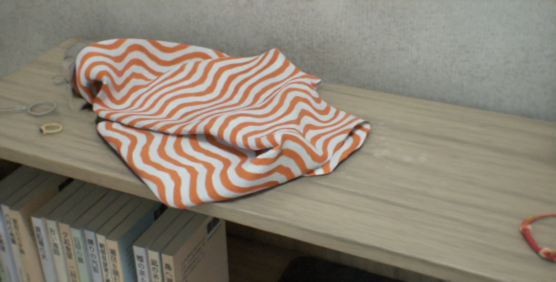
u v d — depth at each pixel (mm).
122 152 674
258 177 612
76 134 733
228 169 624
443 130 713
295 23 812
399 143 695
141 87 801
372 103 767
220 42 870
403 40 763
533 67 714
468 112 742
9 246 838
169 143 677
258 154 648
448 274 546
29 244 822
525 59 714
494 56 727
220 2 844
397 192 625
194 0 859
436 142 694
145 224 786
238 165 627
